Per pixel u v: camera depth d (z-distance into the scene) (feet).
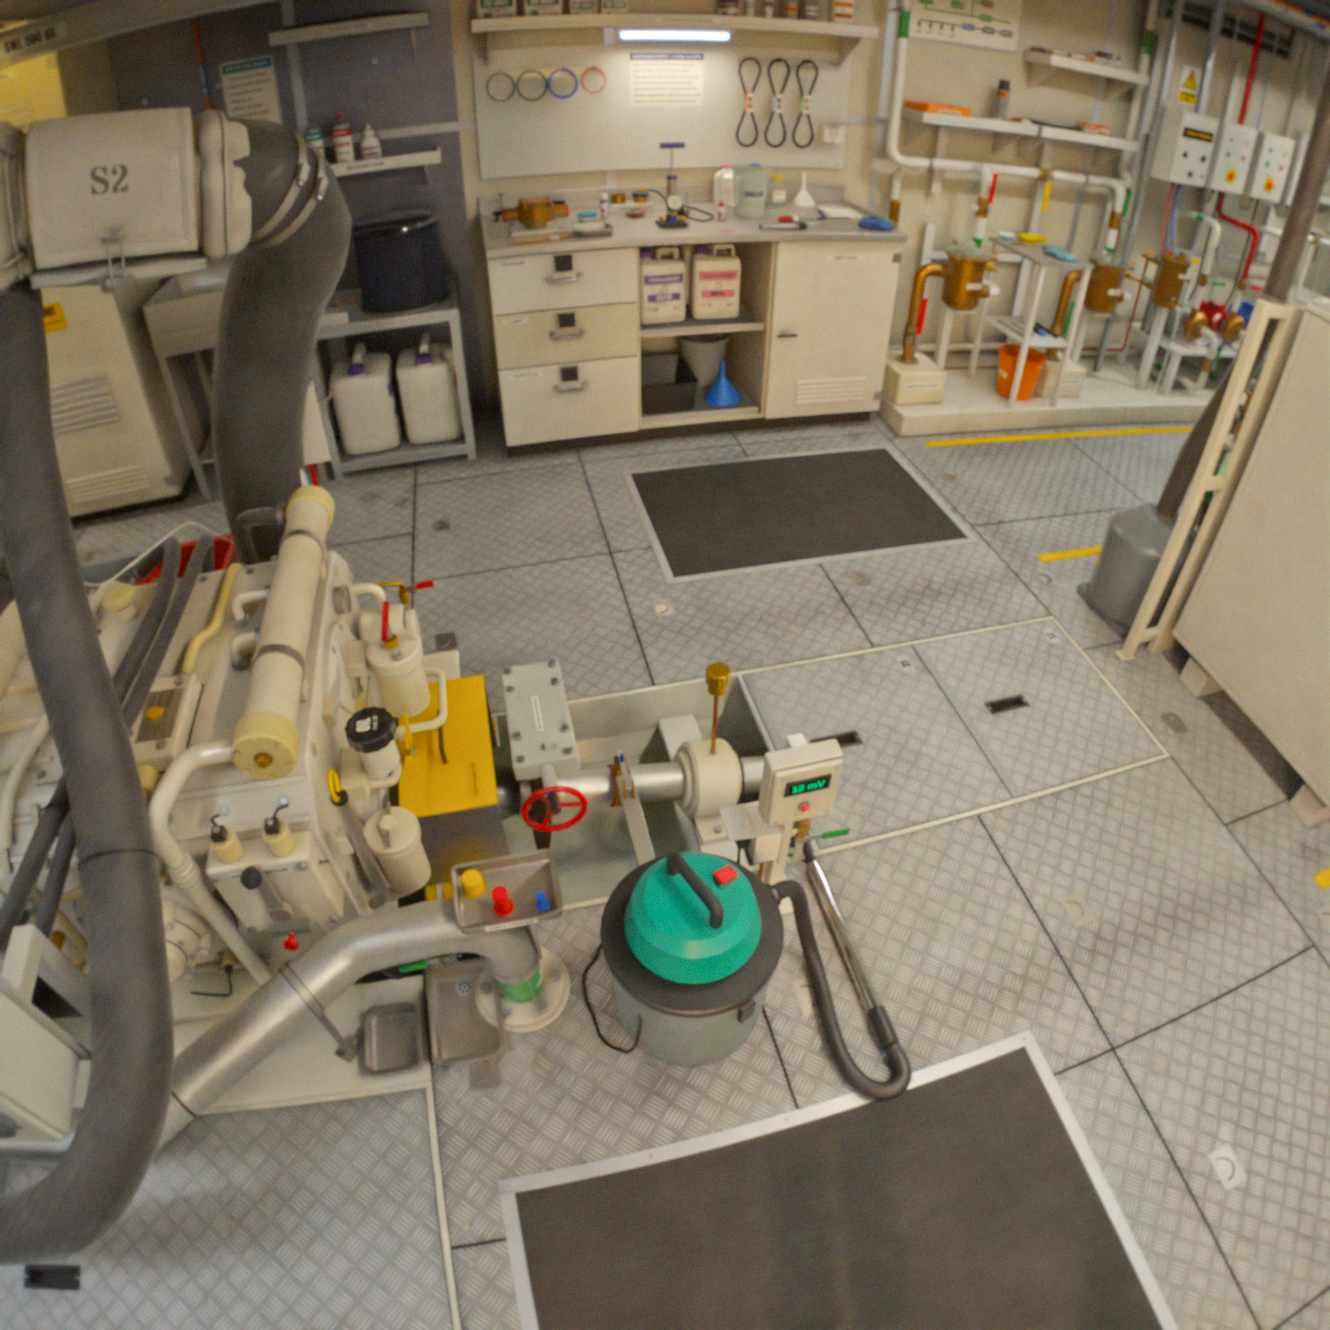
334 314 8.997
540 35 8.414
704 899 3.913
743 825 4.808
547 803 5.174
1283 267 5.182
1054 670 7.366
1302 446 5.351
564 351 9.346
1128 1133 4.149
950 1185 4.009
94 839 3.138
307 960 3.871
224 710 4.172
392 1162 4.062
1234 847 5.753
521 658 7.384
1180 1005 4.772
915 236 11.365
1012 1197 3.926
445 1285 3.563
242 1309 3.306
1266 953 5.009
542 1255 3.726
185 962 3.993
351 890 4.373
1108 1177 3.957
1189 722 6.837
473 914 4.136
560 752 5.493
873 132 10.169
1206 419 6.429
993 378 12.051
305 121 8.302
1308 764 5.712
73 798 3.209
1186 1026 4.651
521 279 8.639
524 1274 3.639
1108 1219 3.763
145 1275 3.336
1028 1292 3.504
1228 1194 3.765
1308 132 11.246
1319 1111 4.060
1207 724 6.816
